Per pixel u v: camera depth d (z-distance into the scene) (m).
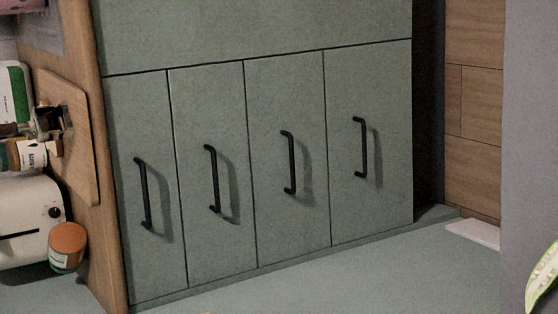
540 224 0.605
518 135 0.608
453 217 1.782
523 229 0.623
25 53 1.644
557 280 0.592
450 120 1.761
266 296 1.422
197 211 1.410
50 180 1.544
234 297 1.426
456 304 1.349
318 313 1.342
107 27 1.249
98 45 1.247
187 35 1.327
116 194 1.317
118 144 1.300
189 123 1.364
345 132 1.559
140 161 1.295
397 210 1.682
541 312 0.623
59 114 1.333
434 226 1.741
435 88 1.769
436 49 1.744
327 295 1.411
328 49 1.496
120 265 1.328
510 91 0.607
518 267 0.636
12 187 1.514
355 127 1.571
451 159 1.783
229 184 1.435
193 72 1.348
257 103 1.432
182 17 1.315
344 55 1.518
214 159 1.363
